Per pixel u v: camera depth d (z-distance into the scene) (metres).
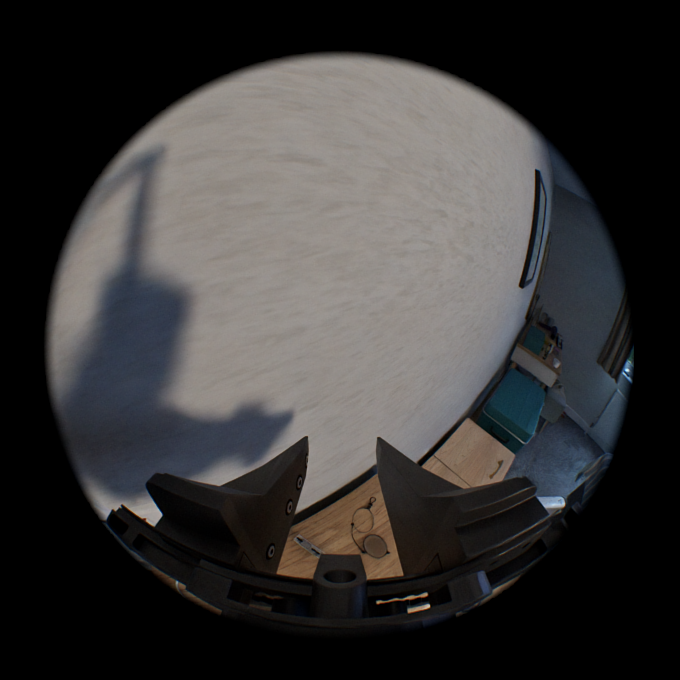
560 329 1.606
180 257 0.079
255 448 0.174
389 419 0.327
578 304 1.327
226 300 0.105
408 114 0.094
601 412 1.114
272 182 0.086
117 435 0.085
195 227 0.077
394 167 0.118
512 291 0.533
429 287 0.214
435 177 0.143
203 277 0.091
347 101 0.072
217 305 0.103
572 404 1.547
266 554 0.053
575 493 0.680
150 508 0.115
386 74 0.061
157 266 0.074
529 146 0.249
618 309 0.805
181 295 0.088
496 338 0.647
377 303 0.177
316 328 0.152
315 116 0.073
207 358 0.112
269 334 0.132
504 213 0.265
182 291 0.088
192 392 0.115
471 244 0.232
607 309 0.964
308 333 0.150
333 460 0.283
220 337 0.112
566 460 1.135
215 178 0.069
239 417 0.147
